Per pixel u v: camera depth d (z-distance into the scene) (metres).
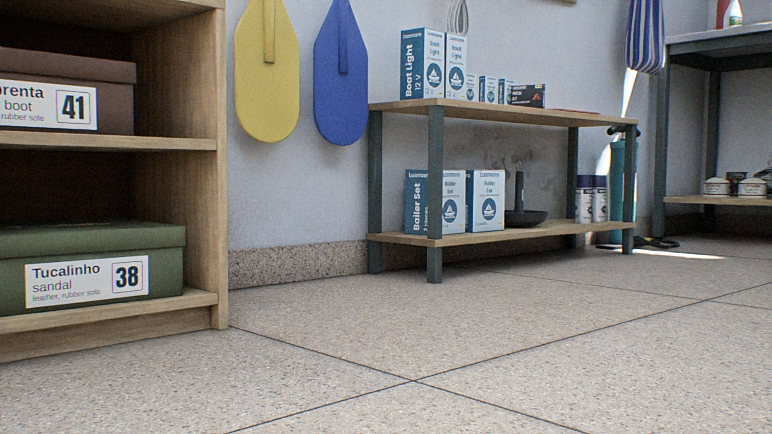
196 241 1.423
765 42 2.954
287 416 0.897
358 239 2.144
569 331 1.388
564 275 2.136
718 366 1.151
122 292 1.272
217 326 1.378
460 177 2.130
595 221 2.666
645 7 2.983
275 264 1.928
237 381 1.045
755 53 3.482
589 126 2.799
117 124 1.261
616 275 2.146
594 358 1.189
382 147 2.192
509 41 2.594
